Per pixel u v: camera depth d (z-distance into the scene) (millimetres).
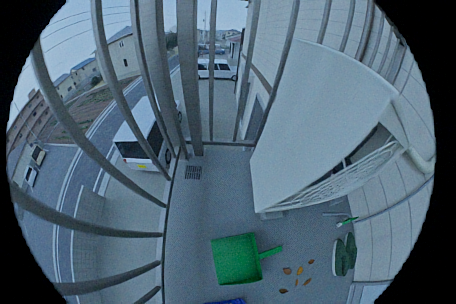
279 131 294
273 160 325
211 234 442
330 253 324
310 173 171
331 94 115
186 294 253
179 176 594
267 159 369
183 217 476
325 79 120
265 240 426
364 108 64
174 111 417
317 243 381
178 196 533
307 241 399
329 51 90
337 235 380
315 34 596
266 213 441
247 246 411
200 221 473
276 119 310
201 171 621
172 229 438
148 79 234
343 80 86
